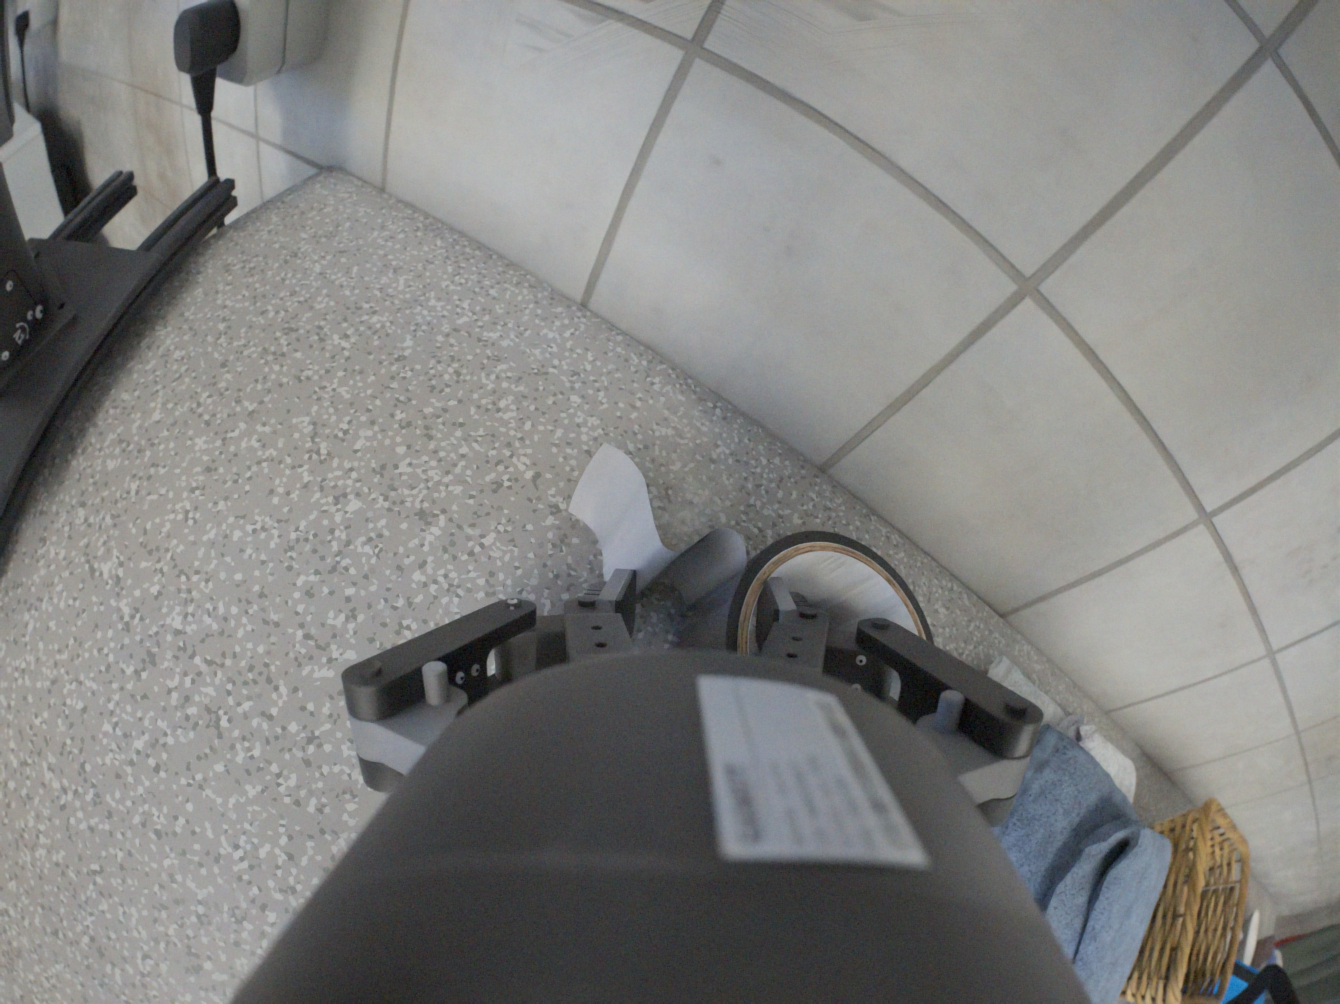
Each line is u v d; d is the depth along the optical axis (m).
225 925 0.102
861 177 0.162
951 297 0.180
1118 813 0.190
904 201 0.162
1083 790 0.192
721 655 0.051
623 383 0.250
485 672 0.117
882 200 0.165
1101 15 0.073
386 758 0.089
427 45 0.171
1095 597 0.245
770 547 0.180
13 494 0.105
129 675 0.120
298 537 0.166
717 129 0.170
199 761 0.122
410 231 0.243
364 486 0.184
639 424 0.243
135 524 0.138
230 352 0.179
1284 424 0.122
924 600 0.268
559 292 0.261
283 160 0.255
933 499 0.258
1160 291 0.130
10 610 0.097
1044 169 0.126
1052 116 0.111
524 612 0.132
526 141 0.202
